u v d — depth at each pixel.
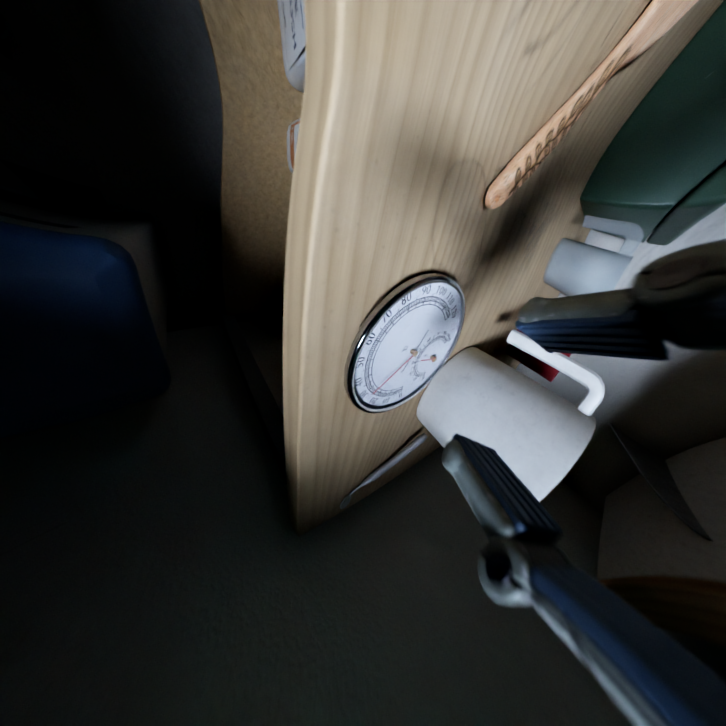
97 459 0.336
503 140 0.129
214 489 0.368
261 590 0.267
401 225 0.126
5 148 0.414
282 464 0.366
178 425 0.449
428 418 0.277
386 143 0.092
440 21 0.073
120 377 0.330
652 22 0.140
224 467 0.407
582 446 0.171
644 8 0.140
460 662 0.239
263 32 0.385
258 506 0.367
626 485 0.407
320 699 0.202
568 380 0.501
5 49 0.369
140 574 0.243
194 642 0.213
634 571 0.272
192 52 0.454
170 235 0.633
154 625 0.216
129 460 0.354
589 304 0.055
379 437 0.276
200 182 0.600
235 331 0.650
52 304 0.234
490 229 0.179
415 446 0.331
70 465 0.318
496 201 0.146
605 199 0.243
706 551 0.241
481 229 0.172
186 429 0.448
